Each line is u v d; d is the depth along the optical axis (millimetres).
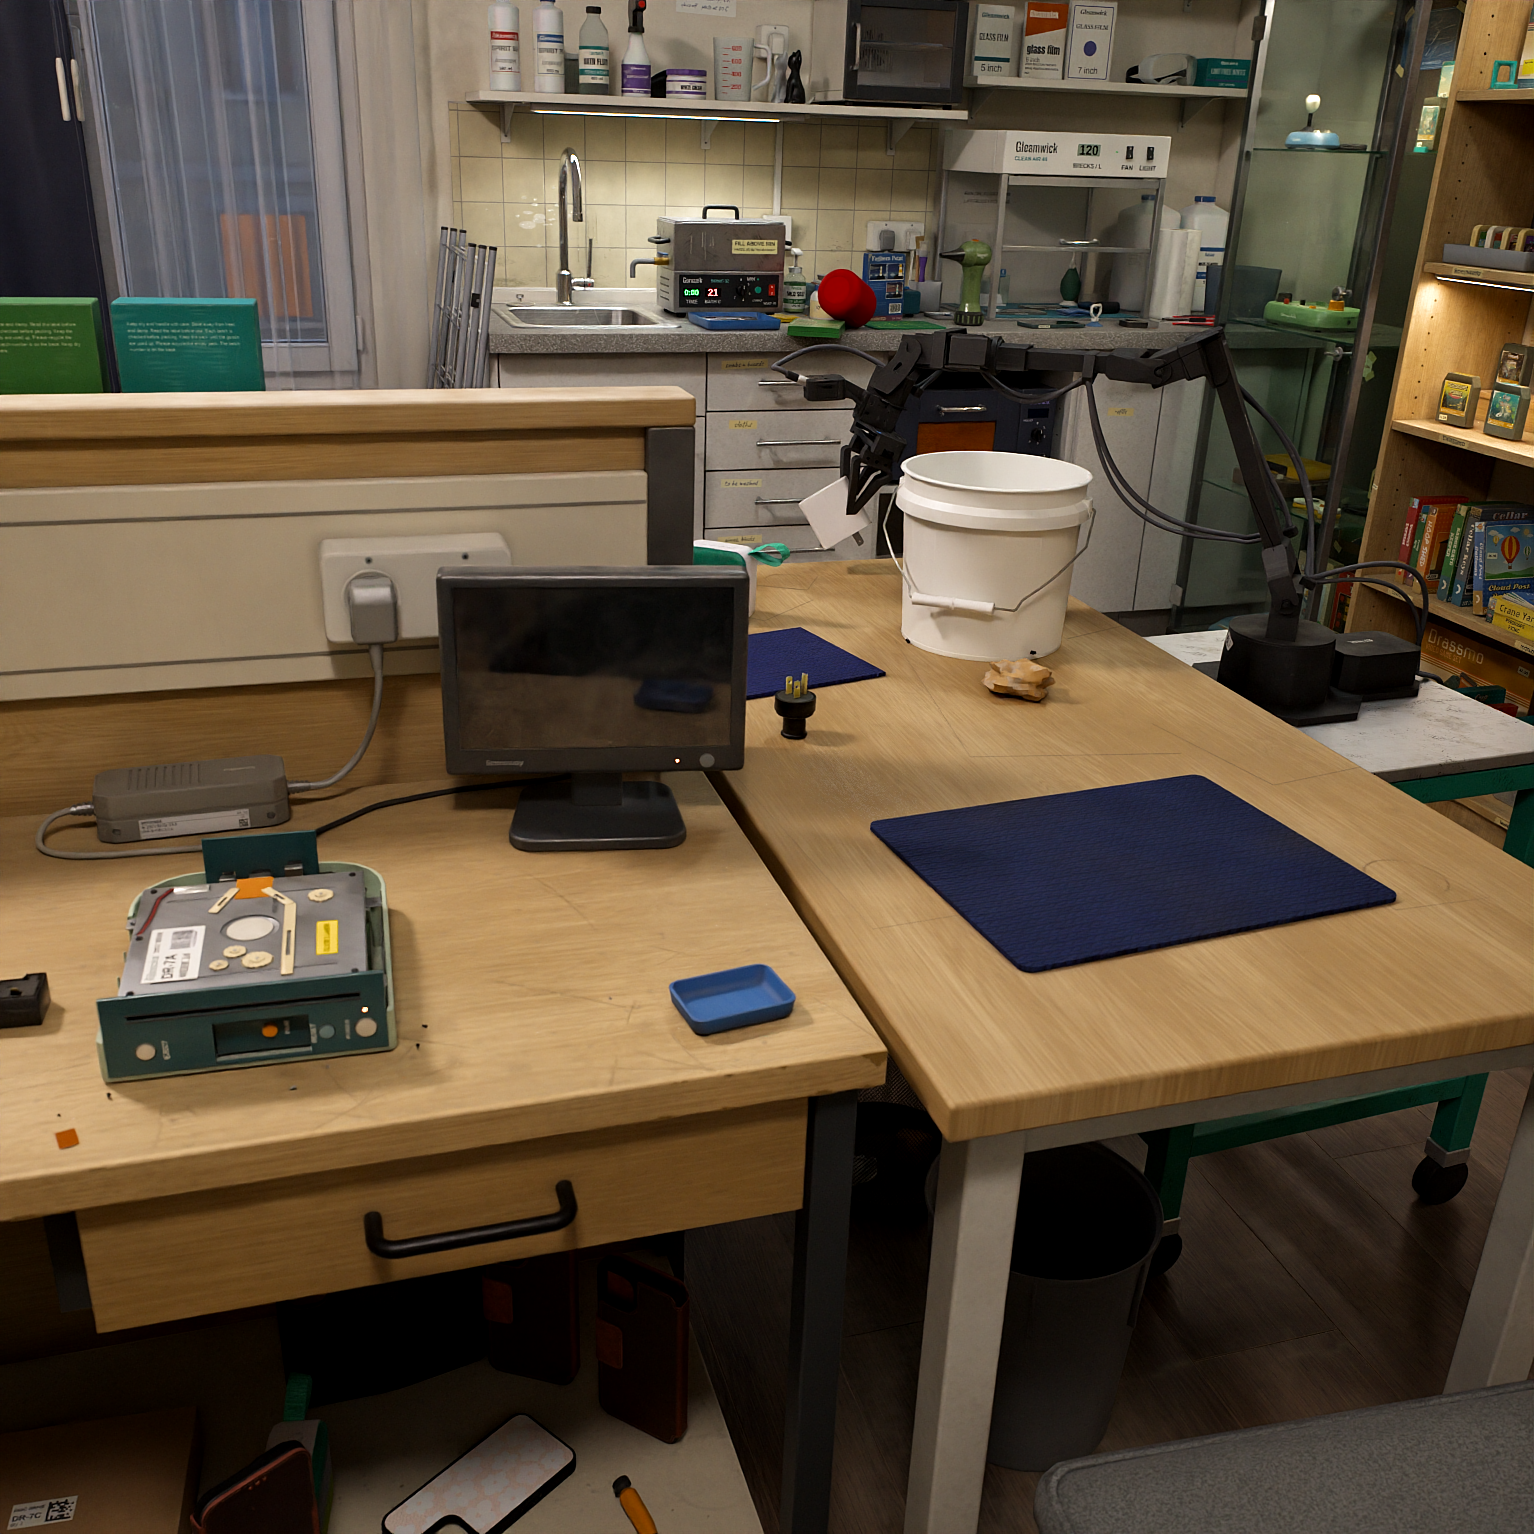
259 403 1095
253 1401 1272
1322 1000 977
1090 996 972
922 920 1060
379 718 1224
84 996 915
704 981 935
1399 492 3125
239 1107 817
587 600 1091
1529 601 2807
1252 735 1419
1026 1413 1480
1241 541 1783
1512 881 1148
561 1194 863
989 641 1587
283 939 881
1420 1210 1918
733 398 3324
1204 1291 1768
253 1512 1011
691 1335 1358
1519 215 2953
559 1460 1211
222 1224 818
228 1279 833
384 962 917
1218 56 3945
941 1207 964
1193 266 3740
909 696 1489
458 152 3489
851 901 1083
